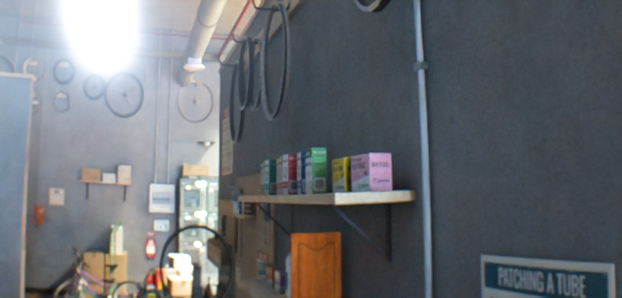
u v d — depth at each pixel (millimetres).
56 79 8637
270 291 1827
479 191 937
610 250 622
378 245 1329
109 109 8884
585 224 674
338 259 1509
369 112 1457
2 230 4319
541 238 760
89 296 7390
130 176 8474
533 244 776
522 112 841
